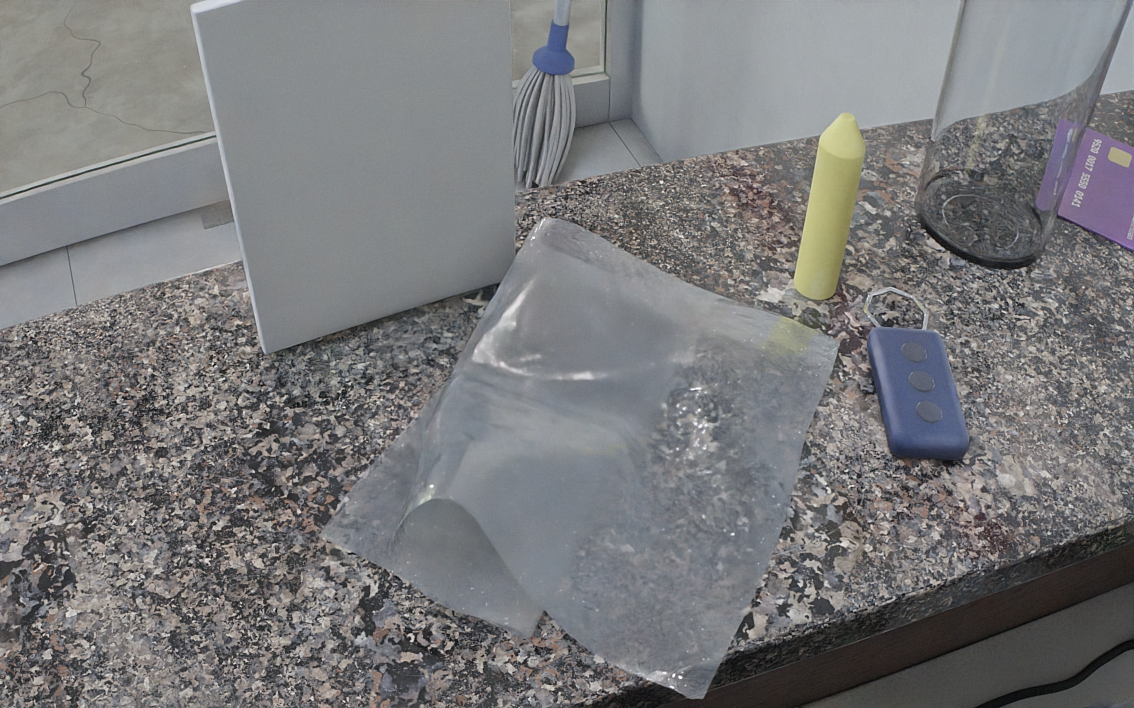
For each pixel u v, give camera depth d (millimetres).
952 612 700
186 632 428
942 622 707
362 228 451
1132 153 529
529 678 407
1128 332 467
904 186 522
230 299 513
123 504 460
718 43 1765
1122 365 457
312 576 436
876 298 485
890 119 1384
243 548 445
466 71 408
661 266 503
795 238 507
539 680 407
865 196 520
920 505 429
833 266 470
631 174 536
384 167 432
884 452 443
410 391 477
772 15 1571
